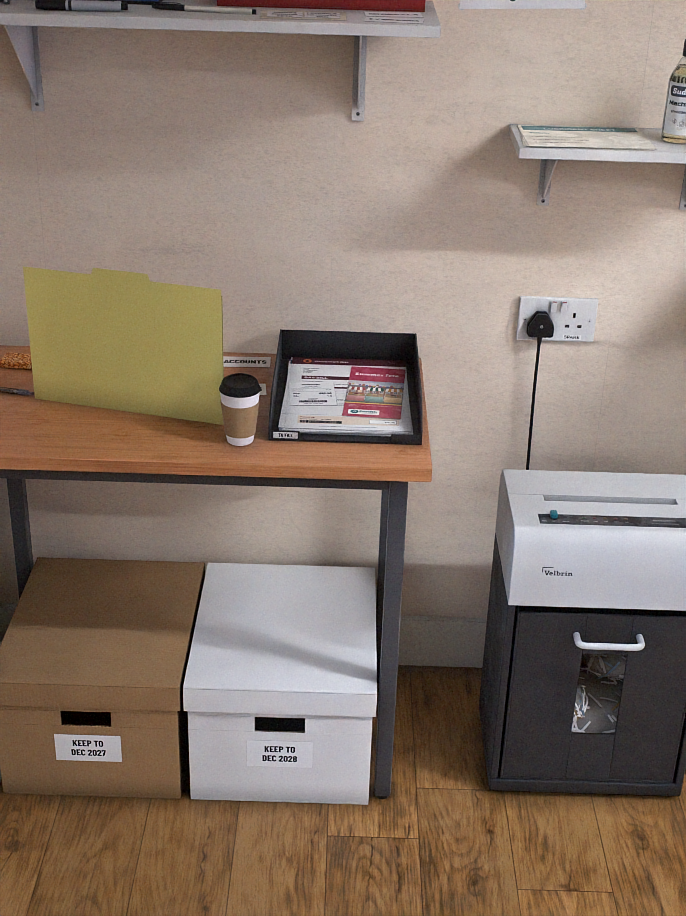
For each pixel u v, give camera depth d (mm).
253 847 2309
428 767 2509
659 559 2196
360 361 2406
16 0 2071
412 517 2645
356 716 2310
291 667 2344
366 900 2207
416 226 2363
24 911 2166
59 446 2097
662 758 2400
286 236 2375
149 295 2108
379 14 2037
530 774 2422
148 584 2572
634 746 2388
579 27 2198
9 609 2744
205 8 2012
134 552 2695
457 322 2448
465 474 2597
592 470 2588
